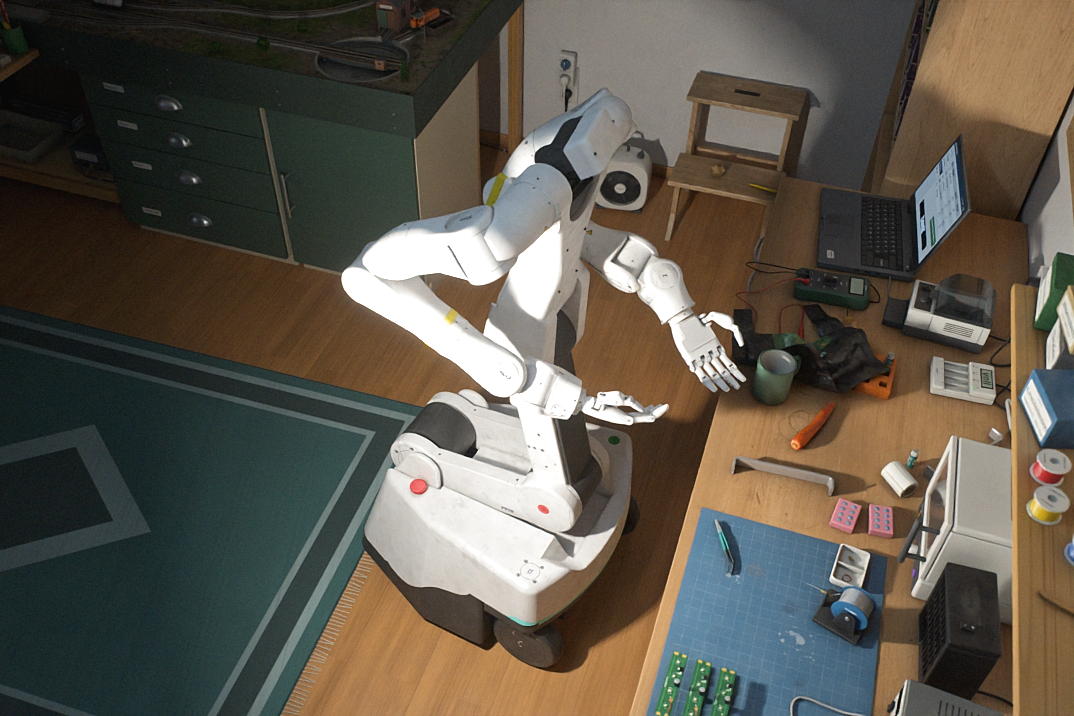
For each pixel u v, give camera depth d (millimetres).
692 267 3661
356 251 3401
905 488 1935
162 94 3207
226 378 3216
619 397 1843
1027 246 2541
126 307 3459
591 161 1683
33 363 3251
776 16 3487
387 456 2995
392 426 3081
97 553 2735
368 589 2673
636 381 3242
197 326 3396
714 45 3631
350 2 3285
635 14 3649
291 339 3357
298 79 2945
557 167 1720
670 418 3129
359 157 3117
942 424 2103
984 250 2527
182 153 3356
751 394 2156
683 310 1992
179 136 3297
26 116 3884
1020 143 2570
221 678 2480
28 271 3588
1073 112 2430
